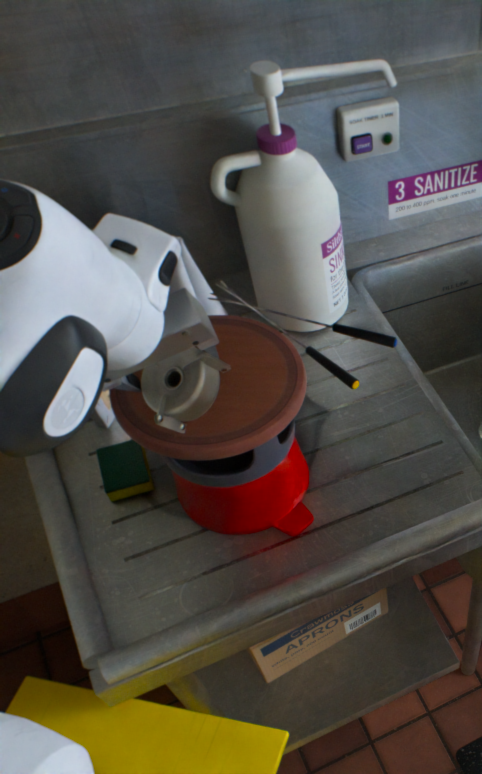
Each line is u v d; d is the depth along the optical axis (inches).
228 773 32.69
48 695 33.96
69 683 66.54
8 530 57.95
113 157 39.24
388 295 52.24
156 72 38.21
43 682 34.28
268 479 35.18
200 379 28.38
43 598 66.13
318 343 45.45
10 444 19.33
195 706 42.57
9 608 64.89
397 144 46.04
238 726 33.89
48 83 36.23
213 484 33.62
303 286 42.71
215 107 40.09
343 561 35.37
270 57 40.40
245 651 58.88
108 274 20.30
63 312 19.21
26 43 34.58
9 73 35.14
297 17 39.52
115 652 31.94
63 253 18.30
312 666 58.64
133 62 37.34
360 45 42.32
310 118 42.95
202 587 35.46
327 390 43.31
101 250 20.07
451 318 57.45
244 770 32.82
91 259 19.40
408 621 61.55
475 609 57.34
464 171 51.35
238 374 32.47
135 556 36.04
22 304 18.04
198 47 38.28
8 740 18.73
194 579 35.62
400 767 64.73
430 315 56.00
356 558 35.51
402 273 51.29
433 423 42.56
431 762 65.19
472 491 40.04
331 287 43.95
